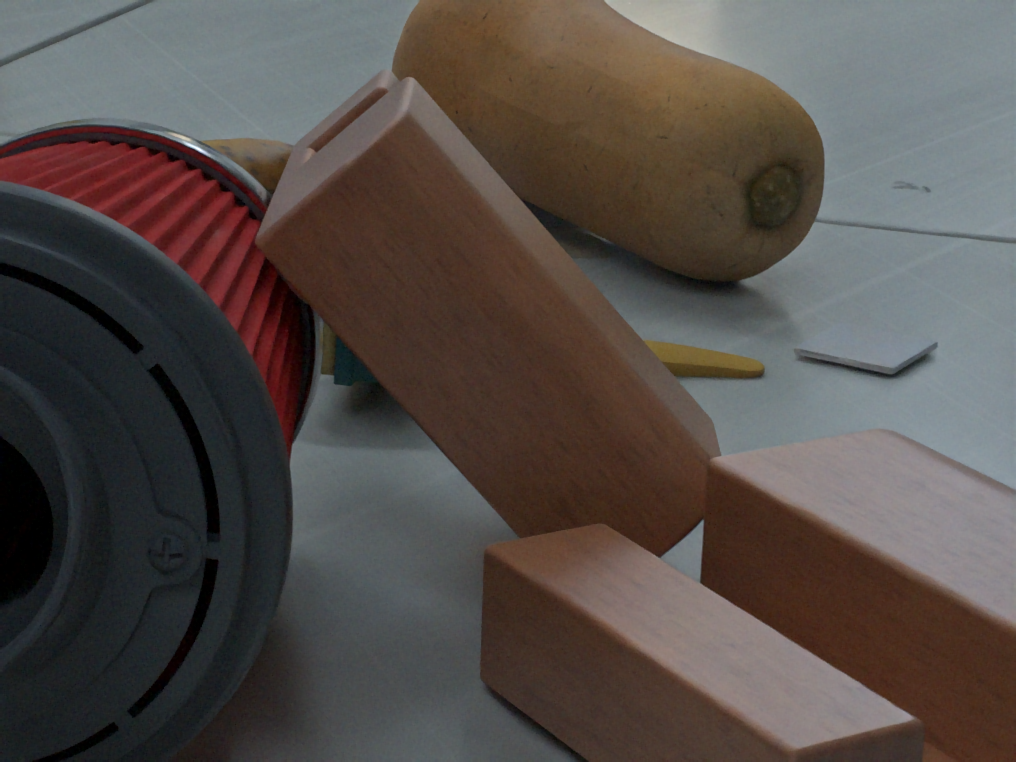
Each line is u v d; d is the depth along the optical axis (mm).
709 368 579
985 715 389
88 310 474
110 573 370
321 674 436
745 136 620
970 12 961
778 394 570
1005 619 384
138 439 367
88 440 366
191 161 466
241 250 434
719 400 566
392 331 435
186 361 365
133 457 366
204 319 368
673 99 629
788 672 383
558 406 438
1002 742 387
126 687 375
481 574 476
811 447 447
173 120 776
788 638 394
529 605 414
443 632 453
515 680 420
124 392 365
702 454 449
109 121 468
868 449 447
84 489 352
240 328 398
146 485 367
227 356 369
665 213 623
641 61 645
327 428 543
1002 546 409
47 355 363
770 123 623
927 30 929
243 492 370
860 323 618
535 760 410
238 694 428
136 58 850
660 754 387
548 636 410
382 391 564
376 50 872
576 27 667
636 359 457
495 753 412
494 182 462
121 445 366
